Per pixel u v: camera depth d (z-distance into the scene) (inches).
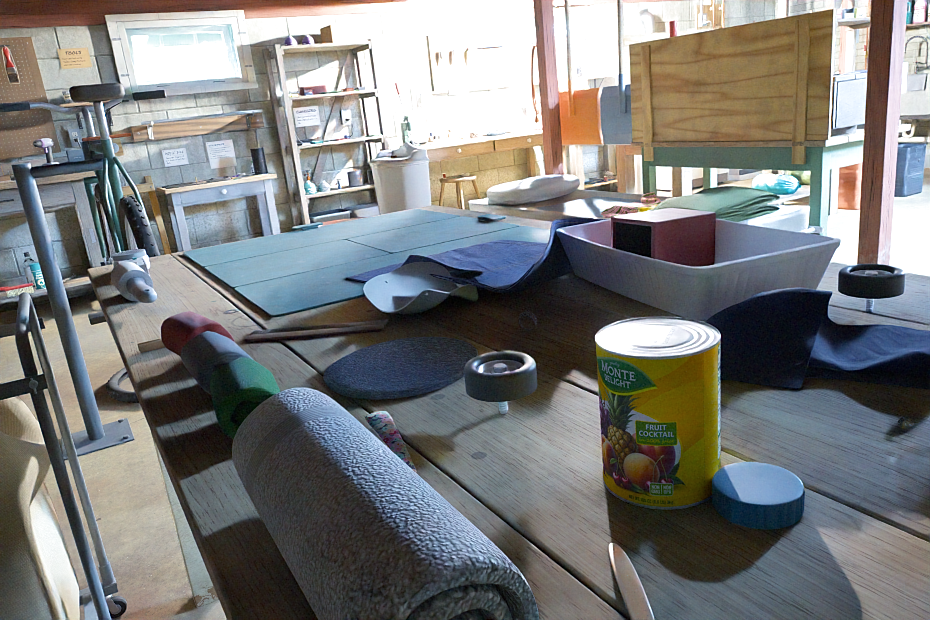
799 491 16.38
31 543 46.19
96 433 104.90
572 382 25.56
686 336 17.34
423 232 58.01
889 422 20.30
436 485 19.61
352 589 11.53
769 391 23.07
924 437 19.31
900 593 13.83
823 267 30.72
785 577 14.61
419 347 30.00
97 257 183.27
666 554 15.72
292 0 219.26
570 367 26.89
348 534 12.53
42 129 192.35
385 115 241.81
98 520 83.33
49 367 59.10
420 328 33.60
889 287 27.76
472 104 257.99
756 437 20.28
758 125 127.26
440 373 26.82
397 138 245.65
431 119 250.71
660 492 17.24
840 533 15.78
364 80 232.29
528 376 22.44
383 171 162.34
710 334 17.35
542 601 14.69
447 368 27.30
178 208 200.32
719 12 276.66
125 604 66.04
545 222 57.36
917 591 13.84
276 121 220.93
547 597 14.79
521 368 22.50
